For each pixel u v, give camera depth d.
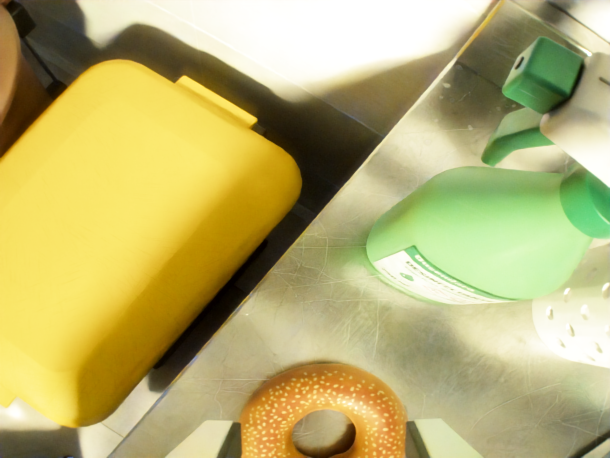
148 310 0.626
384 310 0.386
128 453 0.355
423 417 0.375
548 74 0.133
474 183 0.250
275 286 0.383
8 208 0.629
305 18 0.537
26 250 0.622
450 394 0.379
